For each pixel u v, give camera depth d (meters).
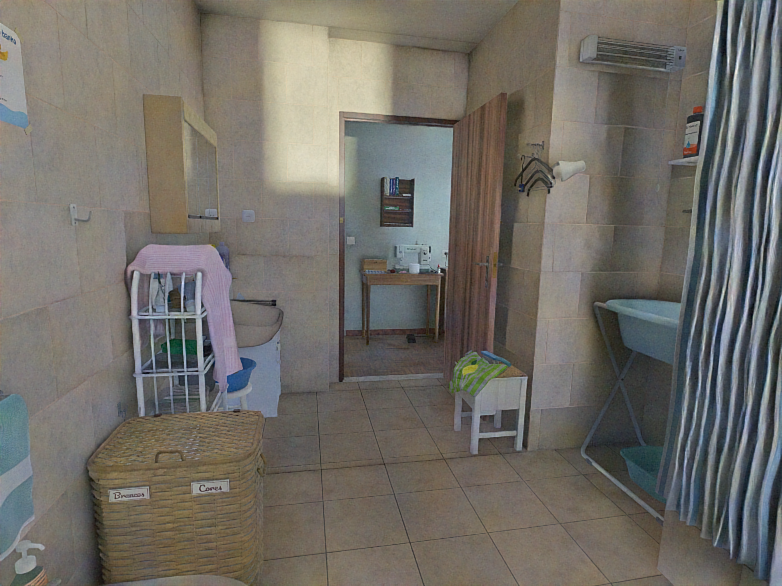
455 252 3.376
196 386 1.840
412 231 5.013
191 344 1.668
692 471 1.399
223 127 2.918
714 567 1.406
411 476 2.228
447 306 3.582
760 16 1.151
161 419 1.495
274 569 1.603
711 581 1.417
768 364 1.163
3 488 0.844
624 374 2.439
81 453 1.285
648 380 2.589
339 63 3.166
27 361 1.041
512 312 2.672
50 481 1.128
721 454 1.336
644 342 2.081
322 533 1.798
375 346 4.639
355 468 2.289
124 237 1.611
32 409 1.058
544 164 2.199
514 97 2.615
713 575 1.410
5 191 0.970
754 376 1.211
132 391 1.666
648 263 2.469
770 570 1.165
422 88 3.310
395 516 1.915
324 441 2.569
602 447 2.572
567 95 2.218
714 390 1.340
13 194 0.997
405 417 2.920
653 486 2.065
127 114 1.643
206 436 1.385
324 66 2.984
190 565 1.289
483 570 1.622
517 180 2.590
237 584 1.054
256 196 3.028
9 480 0.861
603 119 2.278
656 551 1.736
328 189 3.117
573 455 2.473
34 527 1.059
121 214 1.583
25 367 1.034
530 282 2.452
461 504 2.010
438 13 2.735
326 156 3.079
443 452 2.474
